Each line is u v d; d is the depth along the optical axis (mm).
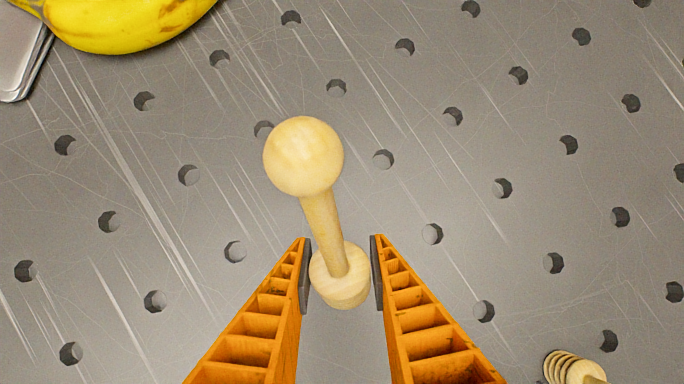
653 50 271
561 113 261
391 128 255
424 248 245
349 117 254
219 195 244
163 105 250
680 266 250
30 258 234
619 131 261
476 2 270
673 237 253
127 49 236
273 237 242
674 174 271
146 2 223
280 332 99
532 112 260
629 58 269
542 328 241
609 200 254
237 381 89
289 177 61
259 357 98
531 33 268
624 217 258
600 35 270
